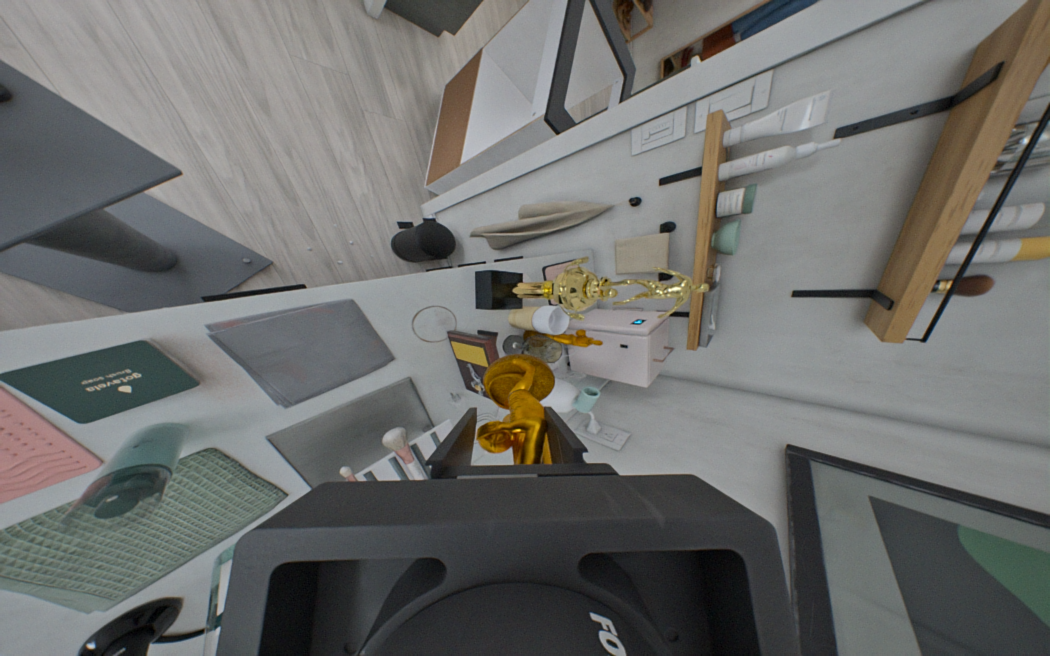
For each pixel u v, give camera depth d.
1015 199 0.379
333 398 0.365
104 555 0.241
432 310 0.456
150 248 0.566
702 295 0.577
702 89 0.516
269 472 0.327
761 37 0.446
